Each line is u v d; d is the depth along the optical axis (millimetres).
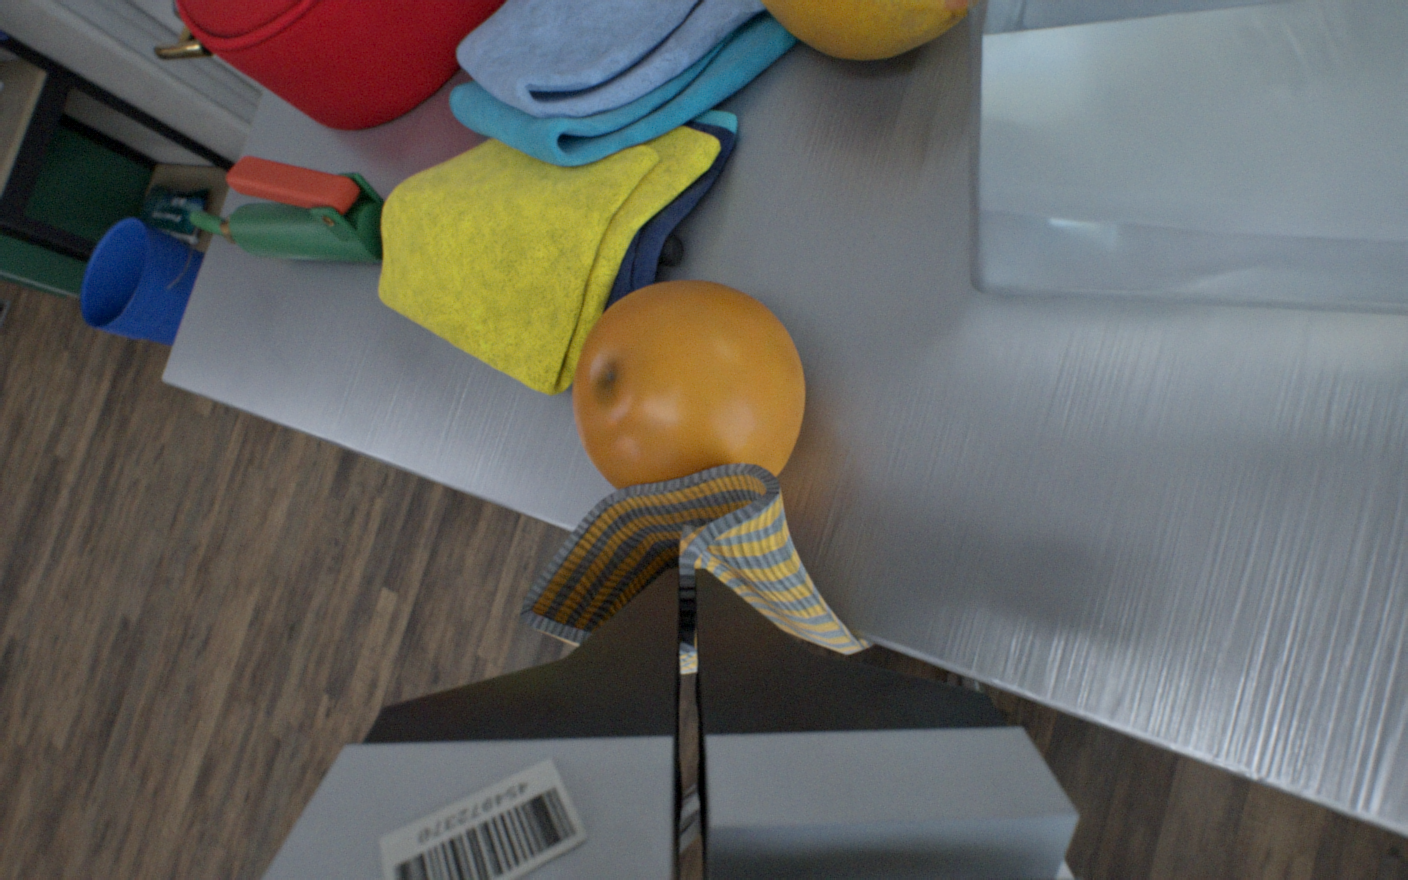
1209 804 823
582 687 80
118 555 1961
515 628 1313
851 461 194
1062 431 172
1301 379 153
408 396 278
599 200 214
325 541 1593
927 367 190
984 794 62
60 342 2374
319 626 1548
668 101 238
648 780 64
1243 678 148
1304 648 145
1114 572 162
